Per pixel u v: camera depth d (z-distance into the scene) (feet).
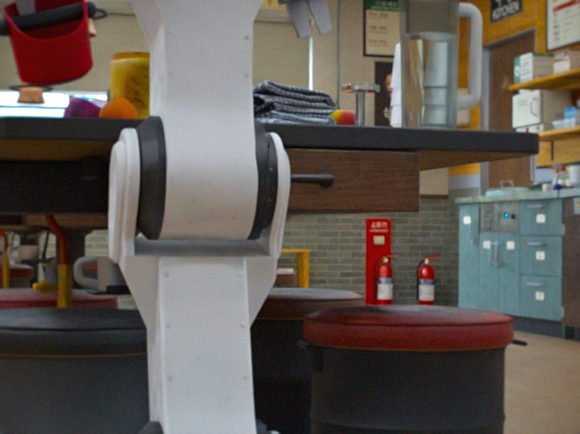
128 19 31.827
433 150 5.923
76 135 5.375
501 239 25.791
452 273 33.890
